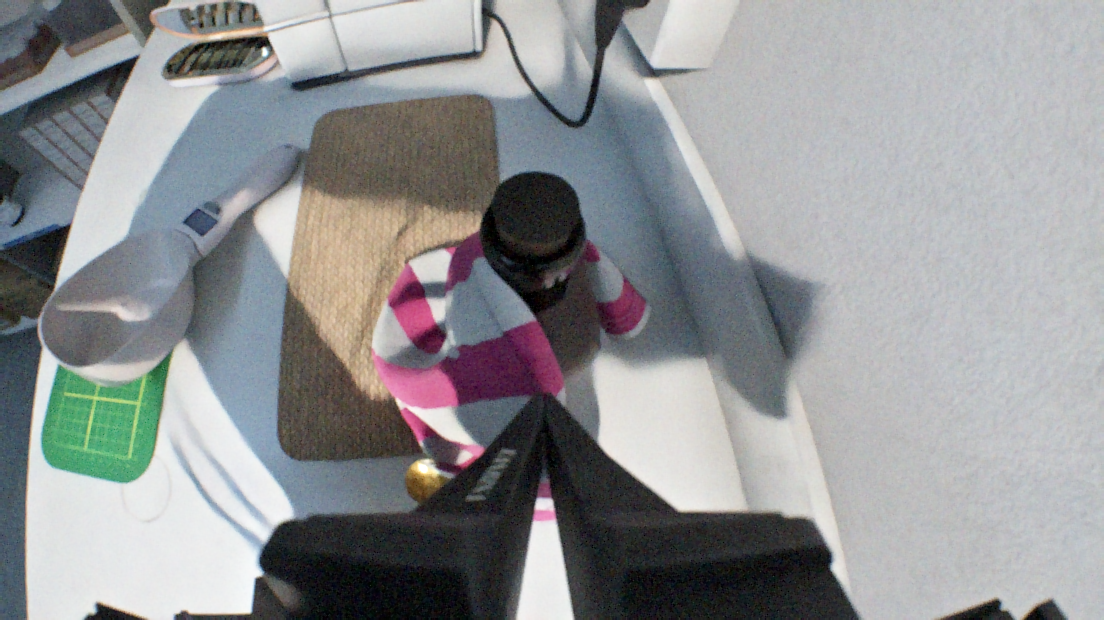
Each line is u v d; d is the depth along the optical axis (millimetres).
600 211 323
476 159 331
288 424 251
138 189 313
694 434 266
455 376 164
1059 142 70
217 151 331
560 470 91
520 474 82
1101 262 66
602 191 330
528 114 356
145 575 206
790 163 186
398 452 250
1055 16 61
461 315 154
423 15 320
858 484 171
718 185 254
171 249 250
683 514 59
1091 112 60
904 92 115
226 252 294
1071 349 76
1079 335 73
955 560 115
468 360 158
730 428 262
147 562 210
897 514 146
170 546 216
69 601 189
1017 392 94
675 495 252
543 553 236
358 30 316
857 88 135
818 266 183
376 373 266
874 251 148
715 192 250
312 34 306
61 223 750
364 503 240
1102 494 67
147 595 202
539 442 107
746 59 195
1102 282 66
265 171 296
